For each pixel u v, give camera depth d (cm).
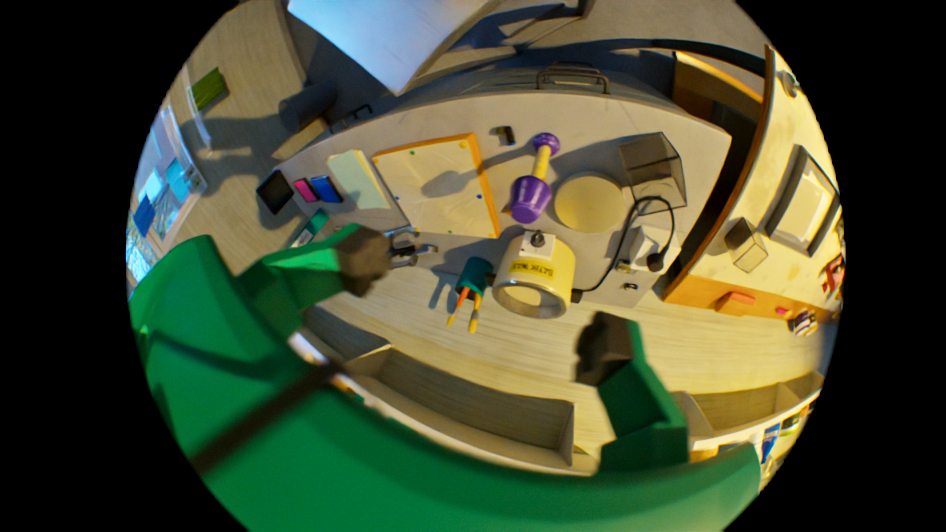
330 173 52.3
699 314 49.0
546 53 69.8
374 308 75.6
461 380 55.8
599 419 41.9
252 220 97.6
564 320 60.9
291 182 64.2
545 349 57.0
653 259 32.7
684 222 29.1
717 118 38.8
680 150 20.7
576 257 48.6
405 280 80.8
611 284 51.8
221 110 41.0
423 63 21.4
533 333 60.5
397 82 24.2
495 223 46.6
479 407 50.4
